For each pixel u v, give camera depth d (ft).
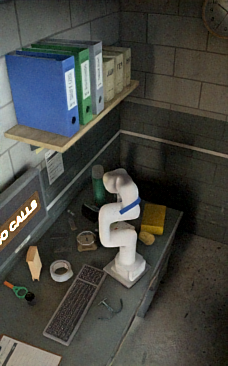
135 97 7.637
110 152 8.228
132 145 8.527
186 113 7.280
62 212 6.722
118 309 4.960
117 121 8.091
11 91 4.358
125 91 5.507
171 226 6.349
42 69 3.833
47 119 4.291
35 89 4.080
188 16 5.989
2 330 4.673
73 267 5.617
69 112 4.100
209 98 6.813
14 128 4.548
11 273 5.516
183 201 8.852
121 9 6.492
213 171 7.852
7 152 4.655
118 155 8.796
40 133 4.407
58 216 6.630
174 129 7.672
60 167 6.169
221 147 7.371
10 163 4.787
